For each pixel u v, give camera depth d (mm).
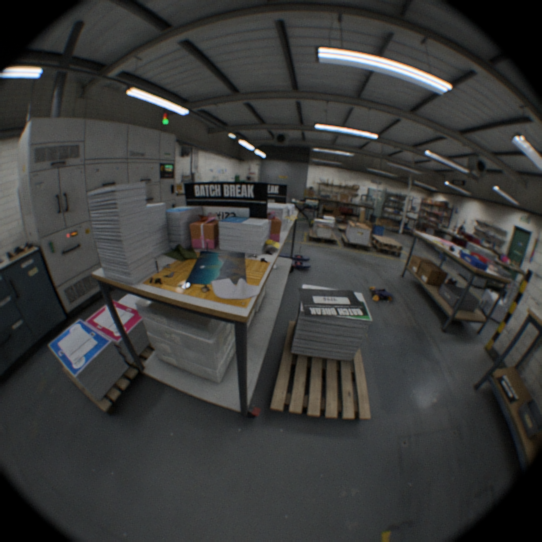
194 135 5463
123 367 931
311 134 6816
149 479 480
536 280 539
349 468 608
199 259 781
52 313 1106
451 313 1498
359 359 1181
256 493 520
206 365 885
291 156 9167
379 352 1388
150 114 3344
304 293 1236
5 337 546
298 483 567
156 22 684
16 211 1185
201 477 567
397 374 1156
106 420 696
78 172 1147
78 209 1283
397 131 4068
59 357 621
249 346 1218
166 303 556
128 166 1767
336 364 1174
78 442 480
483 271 1103
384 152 6934
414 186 7988
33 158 613
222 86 3032
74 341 757
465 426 565
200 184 907
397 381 1097
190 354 876
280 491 531
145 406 874
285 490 535
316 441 786
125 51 1060
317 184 9591
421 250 4790
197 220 965
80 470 337
